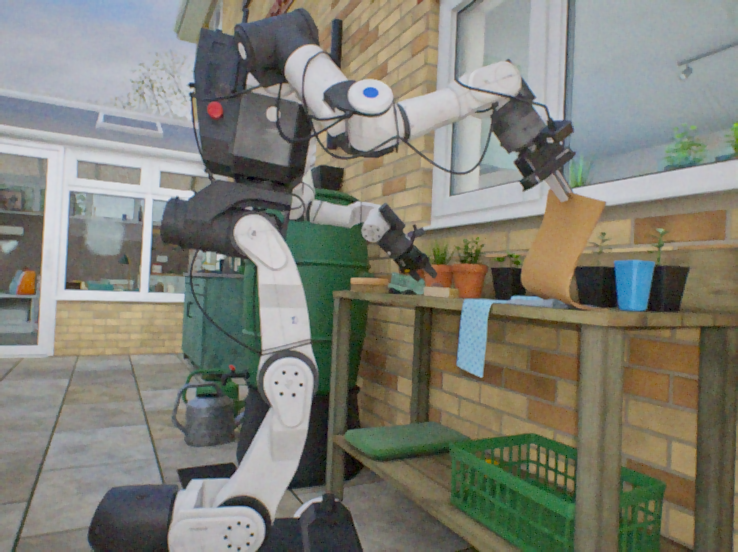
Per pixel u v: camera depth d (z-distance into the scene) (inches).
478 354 44.94
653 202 49.37
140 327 212.67
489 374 68.53
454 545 66.57
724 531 40.73
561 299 37.87
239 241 45.40
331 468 72.95
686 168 49.08
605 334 34.21
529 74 66.40
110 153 209.41
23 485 79.24
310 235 83.80
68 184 202.24
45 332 198.79
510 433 64.53
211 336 167.51
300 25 39.83
